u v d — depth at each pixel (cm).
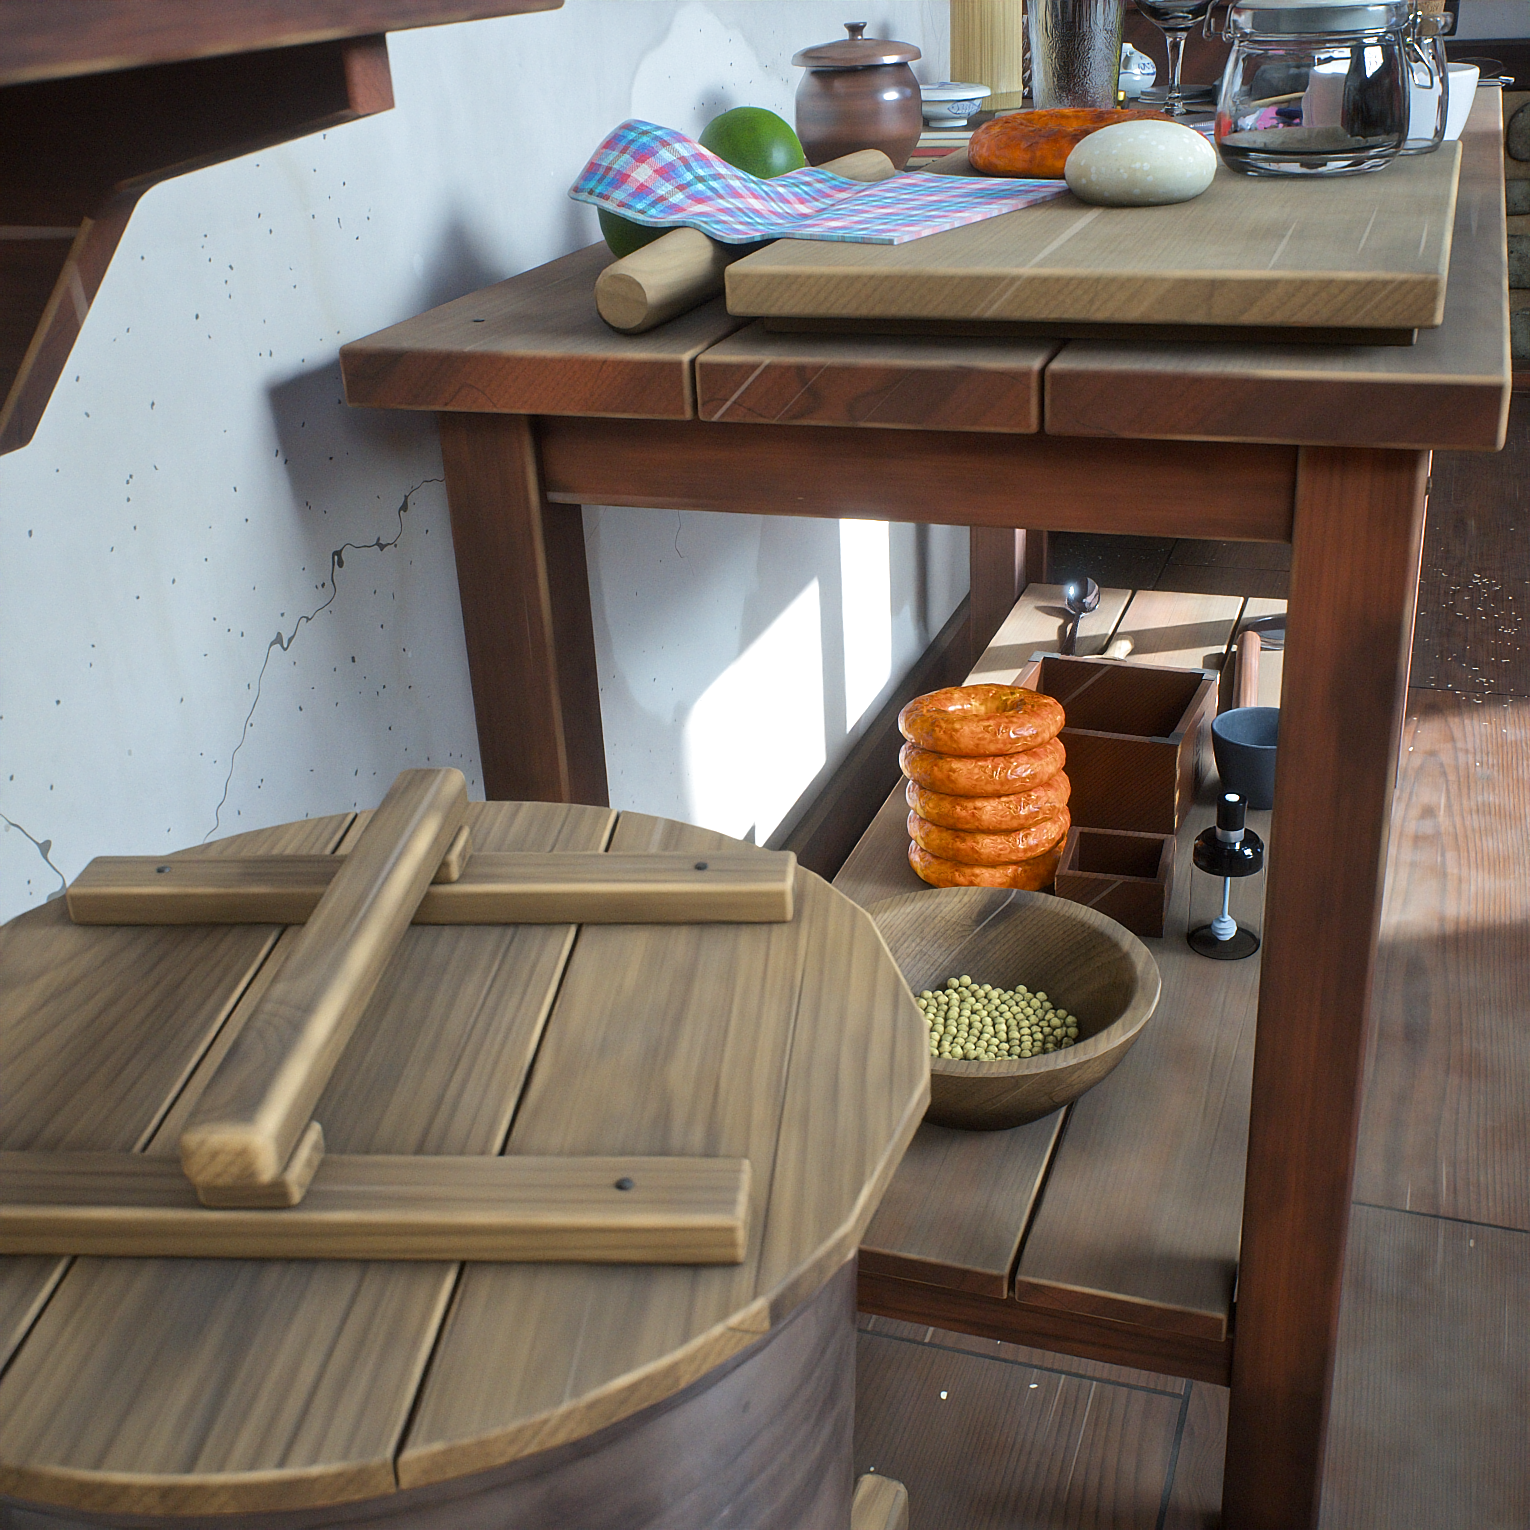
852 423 84.0
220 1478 42.4
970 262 83.3
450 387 90.3
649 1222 47.6
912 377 82.1
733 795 166.5
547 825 72.4
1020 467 87.3
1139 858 146.4
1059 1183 114.1
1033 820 144.1
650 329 91.3
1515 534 283.9
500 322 94.9
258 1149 46.7
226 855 67.9
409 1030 59.3
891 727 209.7
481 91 111.8
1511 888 184.4
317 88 59.4
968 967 131.1
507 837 71.6
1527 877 186.3
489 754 103.4
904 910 130.7
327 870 66.3
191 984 62.6
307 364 97.5
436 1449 42.9
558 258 112.6
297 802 100.6
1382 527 81.5
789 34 160.9
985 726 142.9
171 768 90.0
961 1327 110.6
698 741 156.9
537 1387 44.4
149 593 87.2
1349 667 84.6
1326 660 84.9
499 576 98.3
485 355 89.0
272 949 65.1
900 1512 90.4
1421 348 79.0
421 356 90.2
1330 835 88.4
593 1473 48.4
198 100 61.0
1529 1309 130.1
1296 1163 96.6
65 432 80.8
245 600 94.4
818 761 189.7
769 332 89.1
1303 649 85.0
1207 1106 120.6
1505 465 317.6
